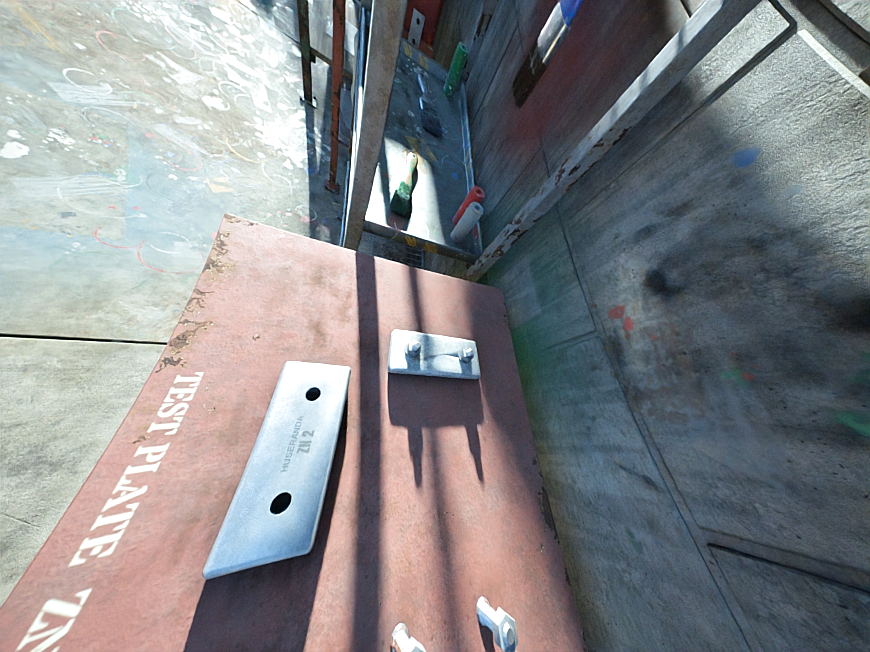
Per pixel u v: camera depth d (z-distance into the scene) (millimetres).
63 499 788
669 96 416
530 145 654
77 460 815
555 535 375
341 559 275
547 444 478
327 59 1591
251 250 359
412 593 289
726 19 338
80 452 821
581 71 562
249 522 242
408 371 359
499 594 322
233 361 301
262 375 305
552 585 350
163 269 1048
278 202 1351
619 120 397
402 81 866
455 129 905
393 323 400
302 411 284
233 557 234
